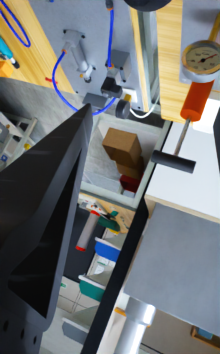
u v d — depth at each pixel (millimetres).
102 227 8034
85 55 663
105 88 587
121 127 2183
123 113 707
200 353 3730
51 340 4974
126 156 2465
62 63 731
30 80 900
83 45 633
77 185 104
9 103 3435
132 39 559
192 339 3800
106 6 494
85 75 687
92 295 1809
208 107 702
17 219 63
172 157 467
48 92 2756
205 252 1187
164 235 1240
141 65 629
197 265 1175
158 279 1181
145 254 1226
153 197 1299
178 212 1265
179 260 1194
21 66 840
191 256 1191
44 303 89
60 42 655
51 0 502
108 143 2208
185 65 420
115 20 531
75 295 7507
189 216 1251
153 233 1252
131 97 734
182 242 1217
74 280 7638
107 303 1626
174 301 1142
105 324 1589
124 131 2216
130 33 546
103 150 3680
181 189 1290
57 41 656
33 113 3432
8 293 60
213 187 1268
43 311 88
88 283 1838
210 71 409
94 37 595
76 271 7725
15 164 82
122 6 496
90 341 1572
